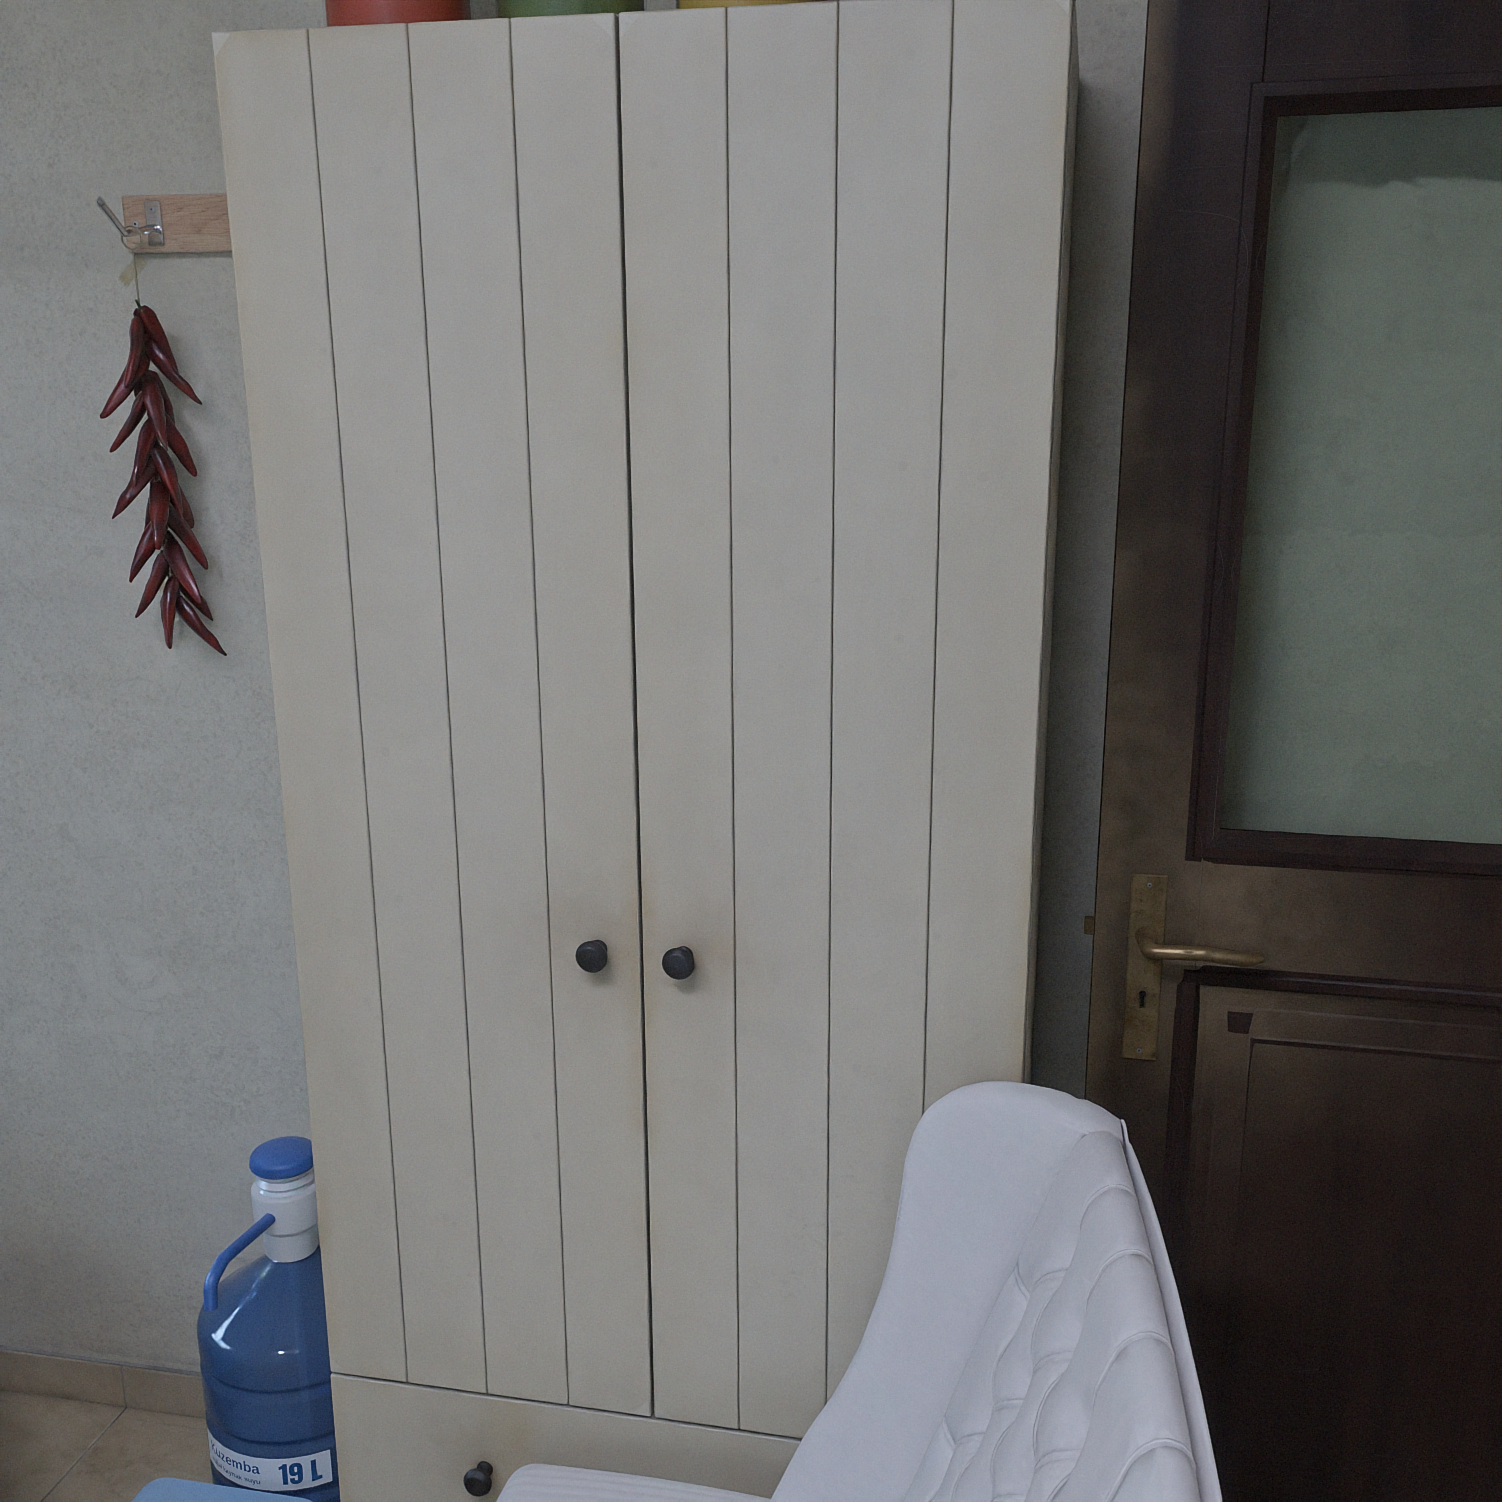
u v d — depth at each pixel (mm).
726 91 1372
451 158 1437
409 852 1635
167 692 2166
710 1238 1677
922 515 1428
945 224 1360
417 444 1516
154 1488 2052
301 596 1585
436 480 1522
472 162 1434
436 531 1536
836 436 1427
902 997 1556
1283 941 1744
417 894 1646
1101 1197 1266
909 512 1430
